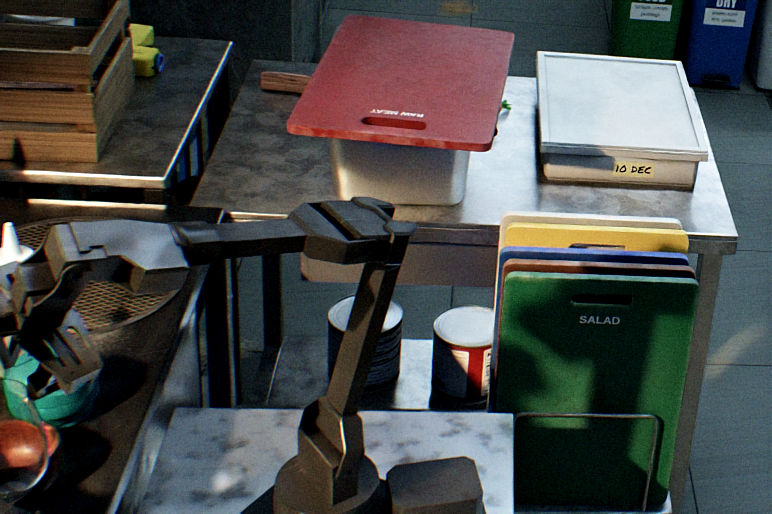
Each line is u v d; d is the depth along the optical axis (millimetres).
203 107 2269
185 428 1728
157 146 2102
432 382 2727
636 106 2399
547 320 1945
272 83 2412
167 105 2233
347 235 1402
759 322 3482
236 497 1628
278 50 3886
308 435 1545
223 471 1666
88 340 1269
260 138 2255
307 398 2650
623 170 2267
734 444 3012
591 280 1922
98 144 2021
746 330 3440
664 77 2537
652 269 1971
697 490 2854
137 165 2039
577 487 2106
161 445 1803
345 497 1536
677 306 1966
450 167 2085
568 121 2303
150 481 1633
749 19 4721
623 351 1991
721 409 3123
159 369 1651
